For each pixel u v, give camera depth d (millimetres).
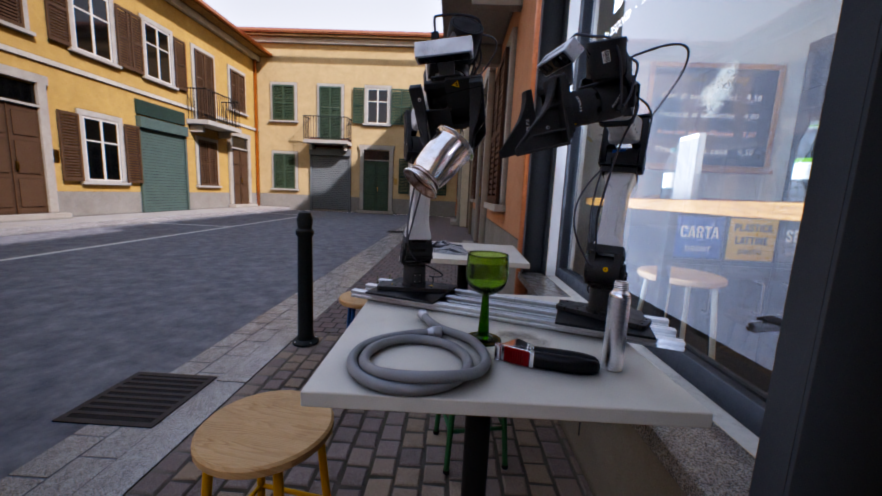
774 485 461
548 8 1949
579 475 1395
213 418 924
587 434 1377
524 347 653
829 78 418
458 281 1981
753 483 491
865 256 398
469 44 554
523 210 2345
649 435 717
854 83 391
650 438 713
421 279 1010
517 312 928
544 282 1915
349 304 1914
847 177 393
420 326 817
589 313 849
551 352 649
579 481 1371
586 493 1312
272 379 1997
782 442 453
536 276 2052
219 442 839
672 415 528
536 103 2021
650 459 957
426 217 955
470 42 554
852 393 420
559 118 554
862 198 389
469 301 971
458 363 646
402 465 1412
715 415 770
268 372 2061
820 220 420
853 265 400
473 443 840
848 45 399
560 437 1618
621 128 745
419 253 974
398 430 1611
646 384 602
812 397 423
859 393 420
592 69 574
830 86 416
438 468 1398
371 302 976
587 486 1342
